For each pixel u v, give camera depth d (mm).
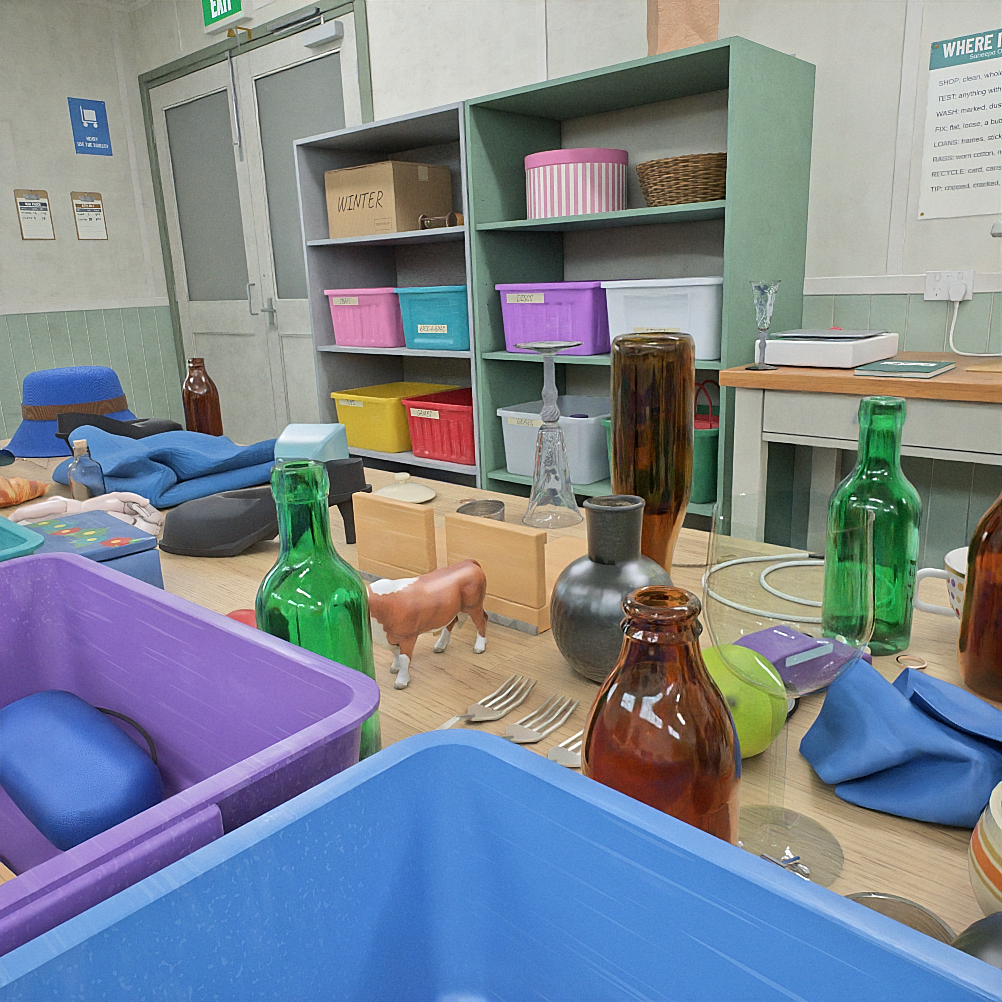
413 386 3574
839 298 2360
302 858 280
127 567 760
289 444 1133
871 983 220
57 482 1254
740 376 1976
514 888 310
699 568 807
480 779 316
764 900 239
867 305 2314
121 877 267
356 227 3120
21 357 4396
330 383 3386
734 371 1984
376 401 3147
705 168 2211
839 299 2360
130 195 4690
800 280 2396
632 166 2699
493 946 322
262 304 4296
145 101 4607
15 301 4340
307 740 324
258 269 4252
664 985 267
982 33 2005
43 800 419
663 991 267
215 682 445
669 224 2656
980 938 254
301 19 3595
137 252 4764
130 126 4630
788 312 2368
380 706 570
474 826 320
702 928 255
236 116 4081
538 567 659
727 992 251
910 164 2168
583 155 2426
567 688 584
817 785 464
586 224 2549
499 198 2677
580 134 2803
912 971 212
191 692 464
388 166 2946
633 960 275
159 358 4945
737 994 248
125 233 4700
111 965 235
